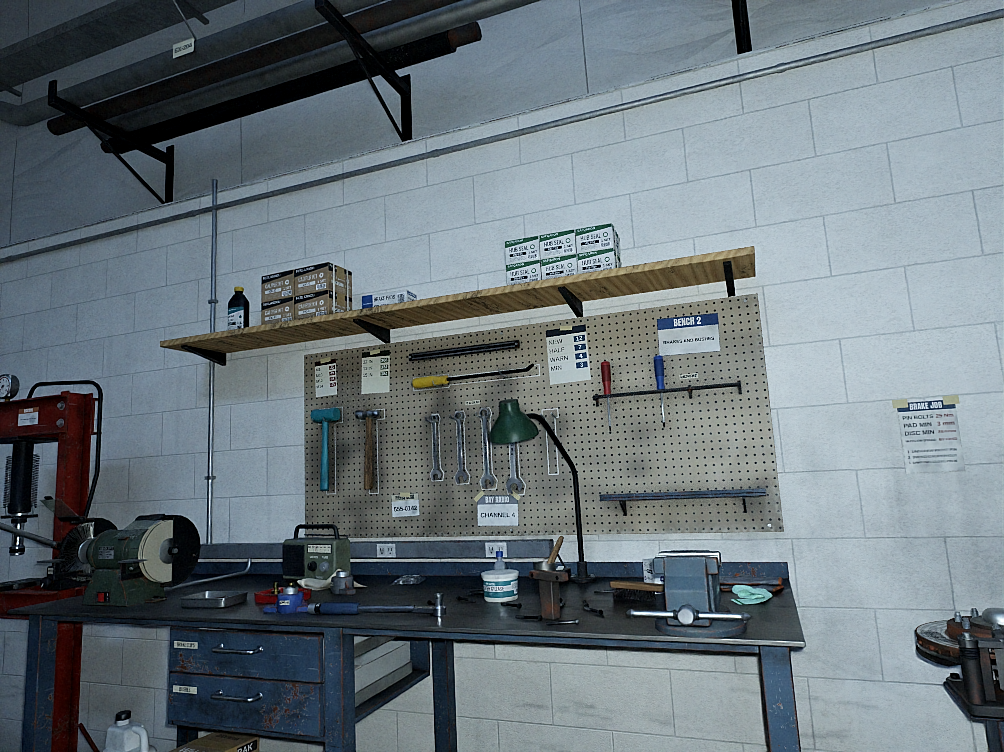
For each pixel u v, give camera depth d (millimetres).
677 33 2500
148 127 3183
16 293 3521
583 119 2416
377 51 2641
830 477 1993
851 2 2280
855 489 1965
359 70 2771
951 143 1983
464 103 2808
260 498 2765
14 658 3188
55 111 2937
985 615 1455
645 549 2166
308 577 2377
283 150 3140
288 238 2881
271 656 1786
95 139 3652
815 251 2086
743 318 2122
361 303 2698
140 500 3012
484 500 2373
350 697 1734
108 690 2944
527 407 2356
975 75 1982
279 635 1785
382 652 2236
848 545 1953
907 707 1852
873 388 1980
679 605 1273
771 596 1709
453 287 2549
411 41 2593
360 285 2710
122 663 2933
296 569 2409
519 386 2377
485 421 2396
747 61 2238
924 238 1979
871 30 2105
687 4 2495
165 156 3331
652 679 2109
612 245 2114
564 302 2343
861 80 2098
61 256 3423
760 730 1979
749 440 2071
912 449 1918
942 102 2005
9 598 2585
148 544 2063
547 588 1604
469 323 2505
